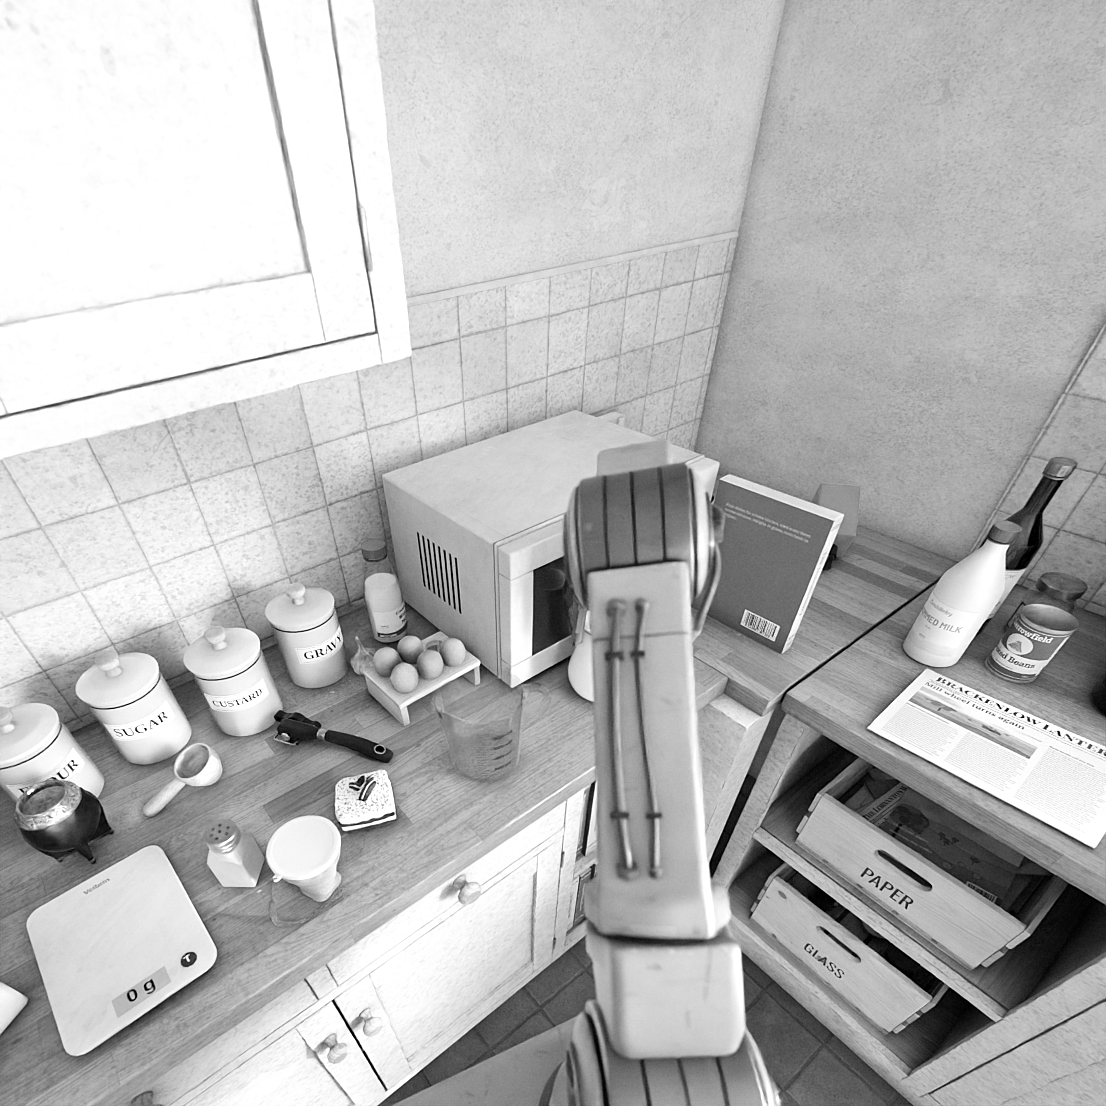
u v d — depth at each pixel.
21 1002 0.674
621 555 0.402
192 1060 0.761
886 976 1.222
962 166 0.994
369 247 0.595
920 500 1.261
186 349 0.555
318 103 0.515
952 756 0.880
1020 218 0.969
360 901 0.769
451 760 0.930
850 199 1.128
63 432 0.534
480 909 1.042
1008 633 0.978
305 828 0.740
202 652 0.911
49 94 0.430
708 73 1.063
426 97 0.833
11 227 0.454
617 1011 0.353
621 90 0.988
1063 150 0.903
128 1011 0.667
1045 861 0.795
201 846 0.838
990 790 0.839
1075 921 1.113
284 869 0.701
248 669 0.912
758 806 1.236
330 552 1.126
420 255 0.942
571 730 0.963
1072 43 0.854
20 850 0.847
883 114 1.040
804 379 1.333
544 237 1.047
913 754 0.897
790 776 1.299
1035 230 0.962
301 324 0.601
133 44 0.441
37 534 0.834
